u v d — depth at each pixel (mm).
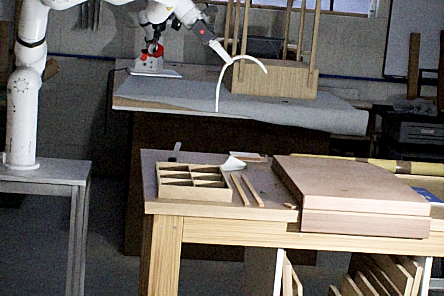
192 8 3110
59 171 2993
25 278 4652
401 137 6202
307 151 5148
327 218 2776
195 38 6891
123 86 5181
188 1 3103
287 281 2935
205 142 5078
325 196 2777
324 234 2833
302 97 5353
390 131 6413
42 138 6913
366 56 7054
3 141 6444
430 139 6224
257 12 6903
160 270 2799
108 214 5963
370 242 2854
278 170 3217
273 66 5301
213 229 2793
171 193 2778
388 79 7078
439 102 6996
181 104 4865
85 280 4701
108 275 4807
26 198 6172
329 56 7024
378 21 7012
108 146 6976
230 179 3116
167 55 6893
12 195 5906
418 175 3411
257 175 3216
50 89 6850
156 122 5028
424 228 2814
